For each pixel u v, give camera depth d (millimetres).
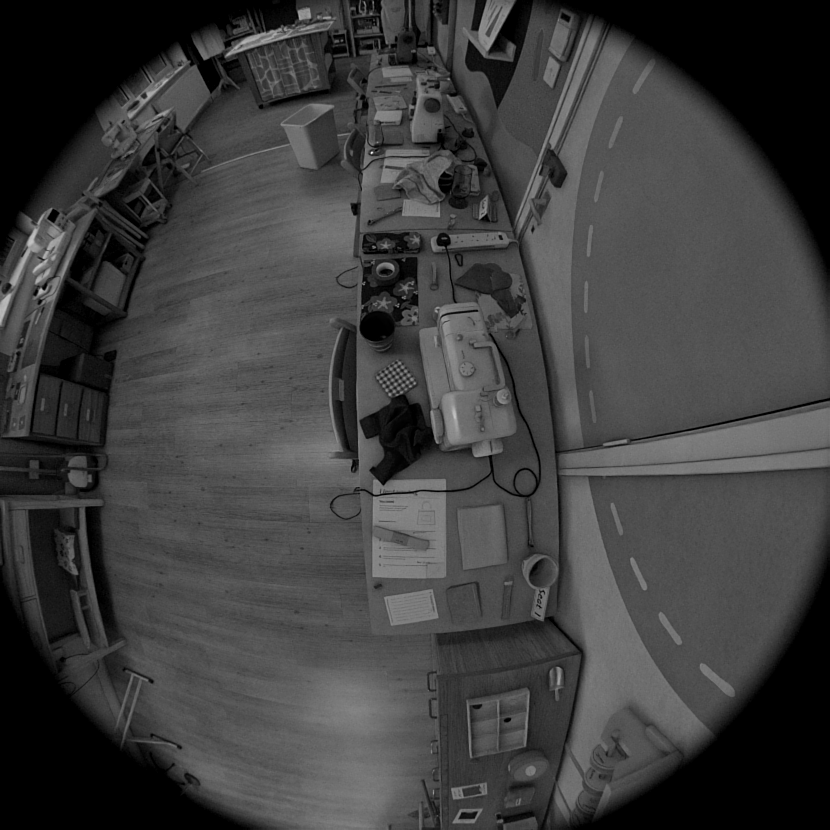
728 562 273
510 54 607
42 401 1043
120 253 1746
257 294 1814
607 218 527
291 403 1687
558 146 611
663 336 443
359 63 2566
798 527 166
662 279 413
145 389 1719
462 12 834
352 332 1007
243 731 1288
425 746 1300
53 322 1345
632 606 496
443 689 632
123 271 1779
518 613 814
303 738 1301
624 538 572
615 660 502
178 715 1275
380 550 854
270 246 1883
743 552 249
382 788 1204
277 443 1651
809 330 153
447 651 790
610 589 596
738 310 261
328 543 1560
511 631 865
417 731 1329
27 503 885
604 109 378
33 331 1019
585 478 774
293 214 1934
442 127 1033
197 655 1404
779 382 208
